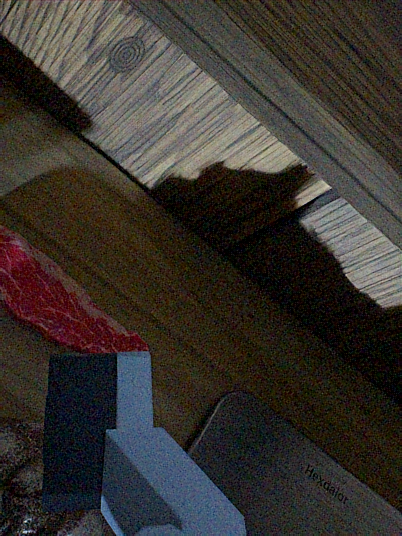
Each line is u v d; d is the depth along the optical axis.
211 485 0.125
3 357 0.571
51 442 0.131
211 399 0.643
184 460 0.128
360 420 0.711
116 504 0.135
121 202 0.648
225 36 0.219
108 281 0.625
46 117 0.635
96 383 0.137
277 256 0.657
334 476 0.661
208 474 0.606
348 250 0.617
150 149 0.629
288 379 0.684
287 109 0.228
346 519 0.657
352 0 0.240
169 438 0.131
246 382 0.663
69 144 0.639
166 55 0.552
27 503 0.461
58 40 0.583
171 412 0.623
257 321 0.683
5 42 0.607
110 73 0.586
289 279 0.673
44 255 0.595
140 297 0.635
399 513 0.685
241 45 0.219
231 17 0.215
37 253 0.593
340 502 0.658
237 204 0.635
